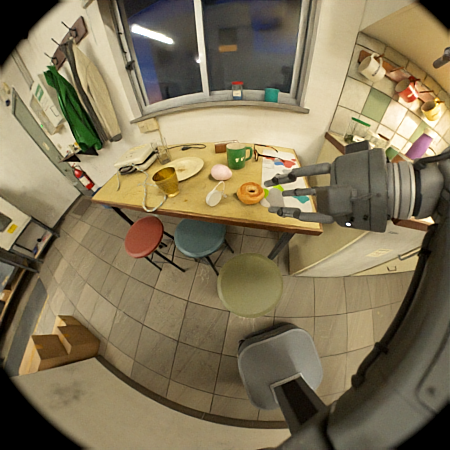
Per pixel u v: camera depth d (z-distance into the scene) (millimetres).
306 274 778
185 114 556
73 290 622
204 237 611
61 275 670
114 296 711
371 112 325
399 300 572
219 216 342
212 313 739
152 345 535
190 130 641
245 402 323
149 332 594
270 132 598
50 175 889
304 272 734
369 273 680
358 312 631
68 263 787
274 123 551
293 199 380
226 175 404
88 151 668
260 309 412
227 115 552
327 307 712
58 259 779
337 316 653
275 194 393
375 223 81
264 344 446
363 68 187
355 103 330
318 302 748
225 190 407
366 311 617
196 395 342
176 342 581
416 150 246
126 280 821
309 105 428
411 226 161
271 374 338
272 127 572
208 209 358
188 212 351
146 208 366
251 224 334
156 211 367
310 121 493
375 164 69
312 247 635
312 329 627
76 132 420
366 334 498
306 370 328
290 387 254
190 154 596
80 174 957
